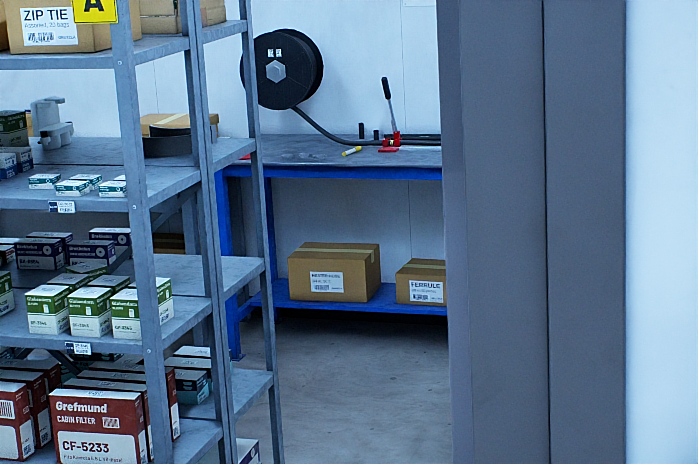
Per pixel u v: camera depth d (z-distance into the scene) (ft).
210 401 12.807
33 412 11.810
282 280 19.928
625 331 2.489
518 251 2.516
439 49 2.993
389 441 15.586
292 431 16.033
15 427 11.570
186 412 12.568
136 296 10.932
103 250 12.912
